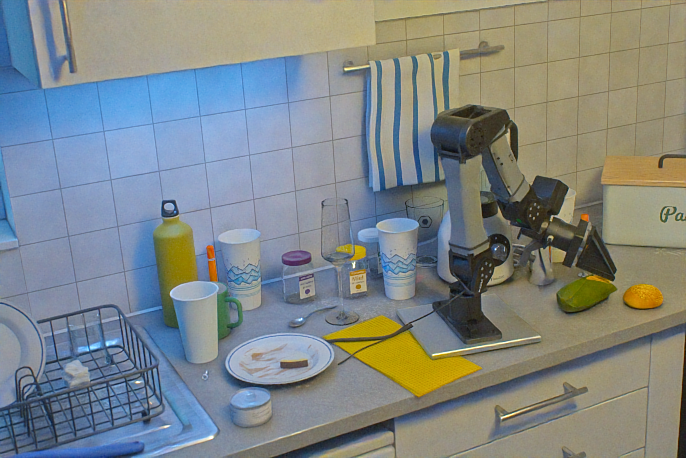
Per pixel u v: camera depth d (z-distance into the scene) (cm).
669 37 243.2
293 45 160.7
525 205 179.1
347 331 180.7
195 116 190.0
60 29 142.5
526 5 220.0
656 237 213.1
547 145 234.2
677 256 208.2
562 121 234.4
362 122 208.2
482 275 173.2
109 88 180.6
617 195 212.7
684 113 253.1
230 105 192.8
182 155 191.0
